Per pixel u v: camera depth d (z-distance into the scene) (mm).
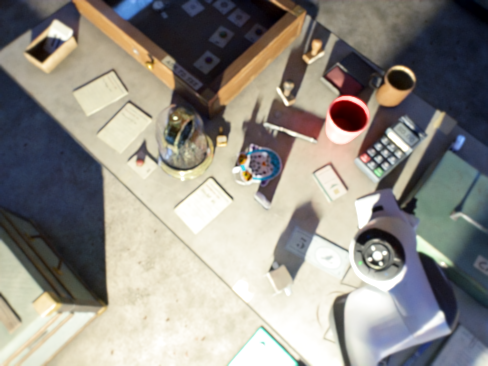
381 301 555
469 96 2036
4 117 1888
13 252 1186
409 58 2103
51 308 1126
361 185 1054
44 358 1442
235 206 1020
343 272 971
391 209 656
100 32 1191
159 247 1705
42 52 1154
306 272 969
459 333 920
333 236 1003
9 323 1104
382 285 521
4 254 1175
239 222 1006
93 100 1108
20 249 1264
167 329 1593
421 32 2166
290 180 1051
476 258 907
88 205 1756
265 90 1144
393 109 1139
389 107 1133
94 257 1679
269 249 985
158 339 1579
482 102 2026
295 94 1143
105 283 1644
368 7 2212
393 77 1123
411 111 1139
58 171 1805
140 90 1127
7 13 2098
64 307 1209
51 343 1378
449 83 2058
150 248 1702
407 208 754
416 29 2172
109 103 1108
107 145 1064
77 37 1181
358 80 1165
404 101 1150
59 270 1414
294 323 927
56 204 1752
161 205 1013
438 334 533
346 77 1154
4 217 1398
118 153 1058
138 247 1701
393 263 512
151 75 1146
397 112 1136
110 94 1117
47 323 1190
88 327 1584
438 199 953
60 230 1713
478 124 1980
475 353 907
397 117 1131
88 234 1712
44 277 1236
